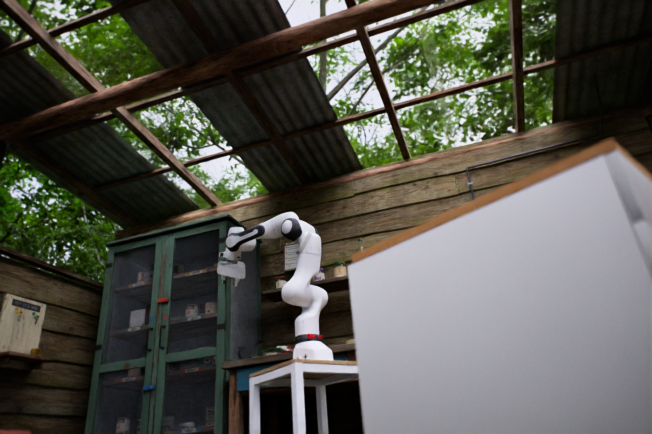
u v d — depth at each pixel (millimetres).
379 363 1059
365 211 3534
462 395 900
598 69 3108
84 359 3377
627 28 2839
